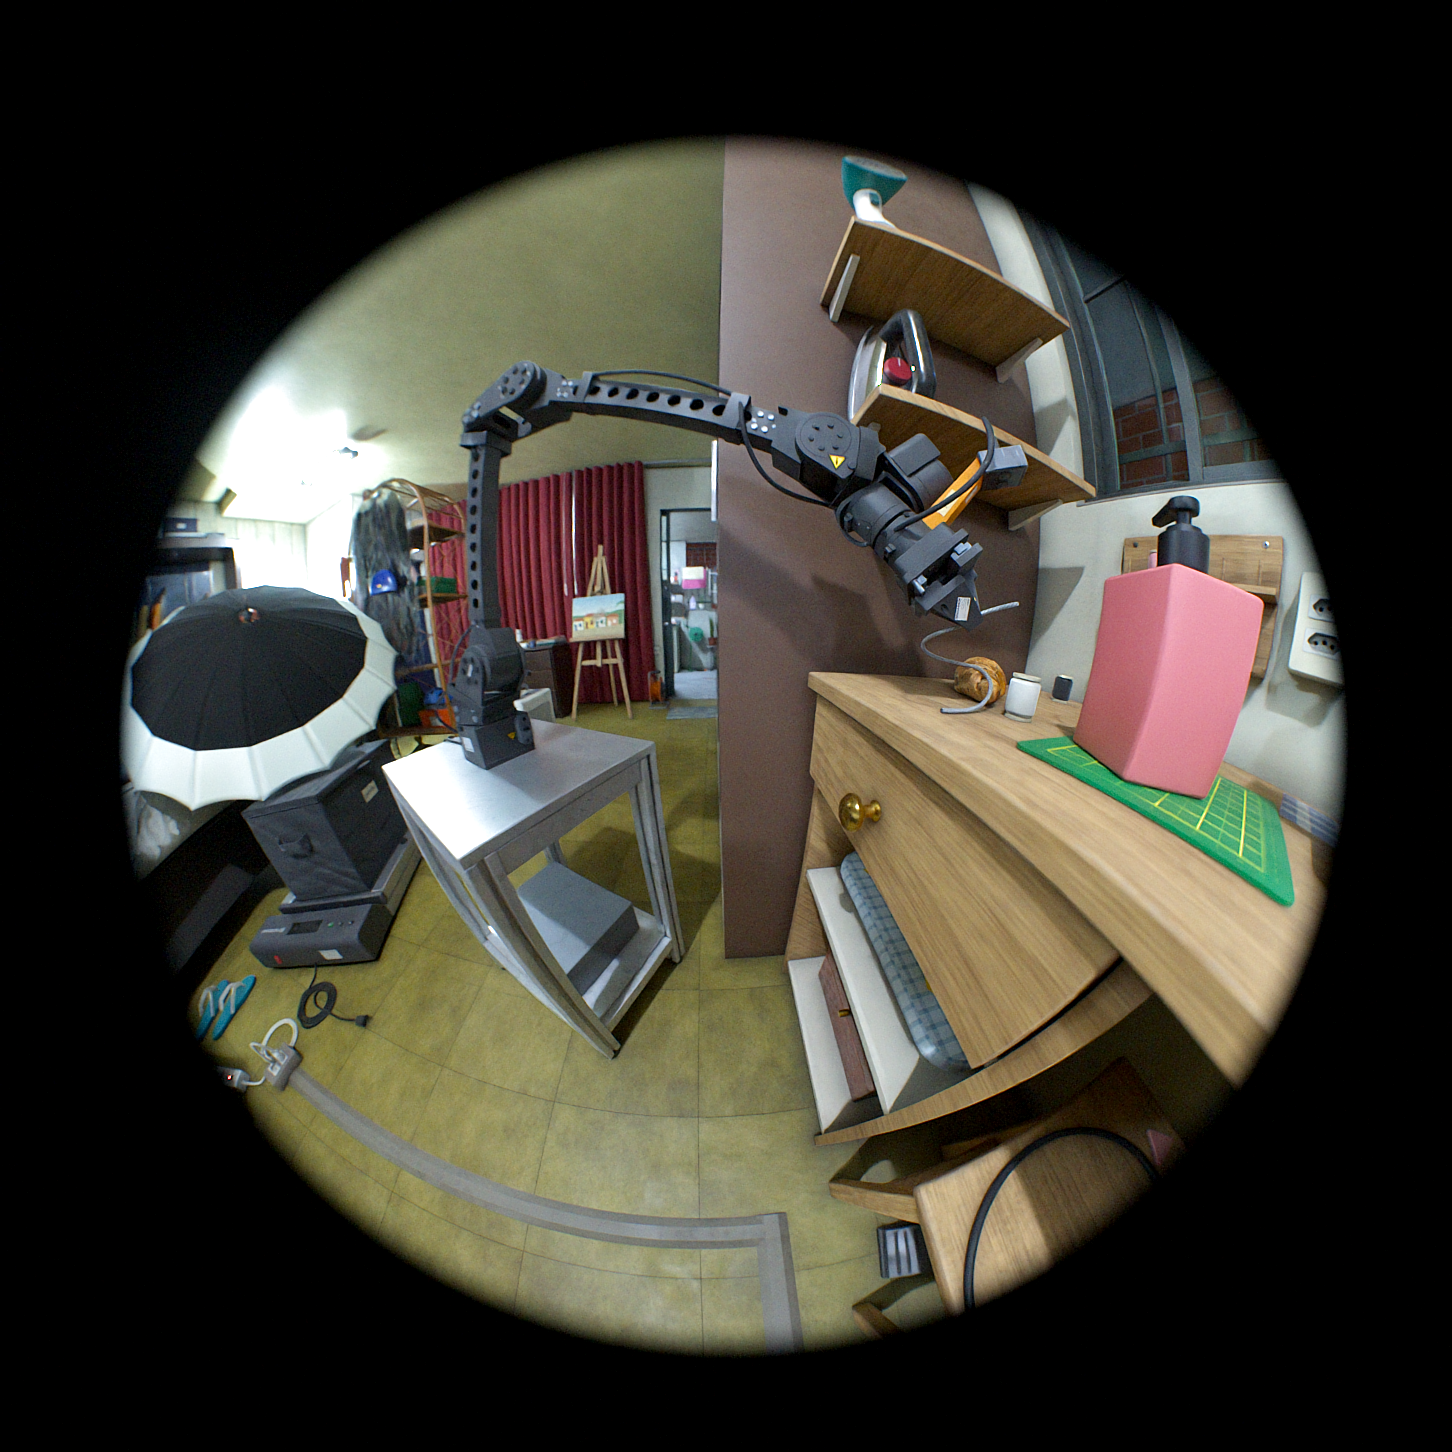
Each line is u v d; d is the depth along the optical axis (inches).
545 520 95.89
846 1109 13.04
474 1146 8.31
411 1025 15.01
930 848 6.87
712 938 31.16
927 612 9.30
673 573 198.69
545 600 109.67
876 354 8.36
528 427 10.49
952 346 8.96
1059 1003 2.58
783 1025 21.78
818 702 15.92
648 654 121.73
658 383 49.92
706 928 32.43
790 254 6.25
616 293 21.66
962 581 8.00
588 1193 7.86
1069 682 12.17
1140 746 3.64
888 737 8.65
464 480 73.05
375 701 31.81
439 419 39.05
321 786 20.14
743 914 25.79
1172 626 2.62
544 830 12.52
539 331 25.83
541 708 59.09
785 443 8.75
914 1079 7.81
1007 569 15.58
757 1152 11.84
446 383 29.12
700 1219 7.24
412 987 18.51
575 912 22.84
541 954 12.25
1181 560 2.36
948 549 7.45
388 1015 14.71
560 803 13.20
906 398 7.25
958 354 9.20
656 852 21.57
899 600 16.49
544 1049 17.61
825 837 19.98
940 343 8.98
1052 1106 8.10
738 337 9.65
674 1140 12.52
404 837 33.94
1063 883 2.99
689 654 221.62
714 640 211.35
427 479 62.50
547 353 32.33
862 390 9.80
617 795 17.08
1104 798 3.80
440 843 9.52
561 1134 11.44
